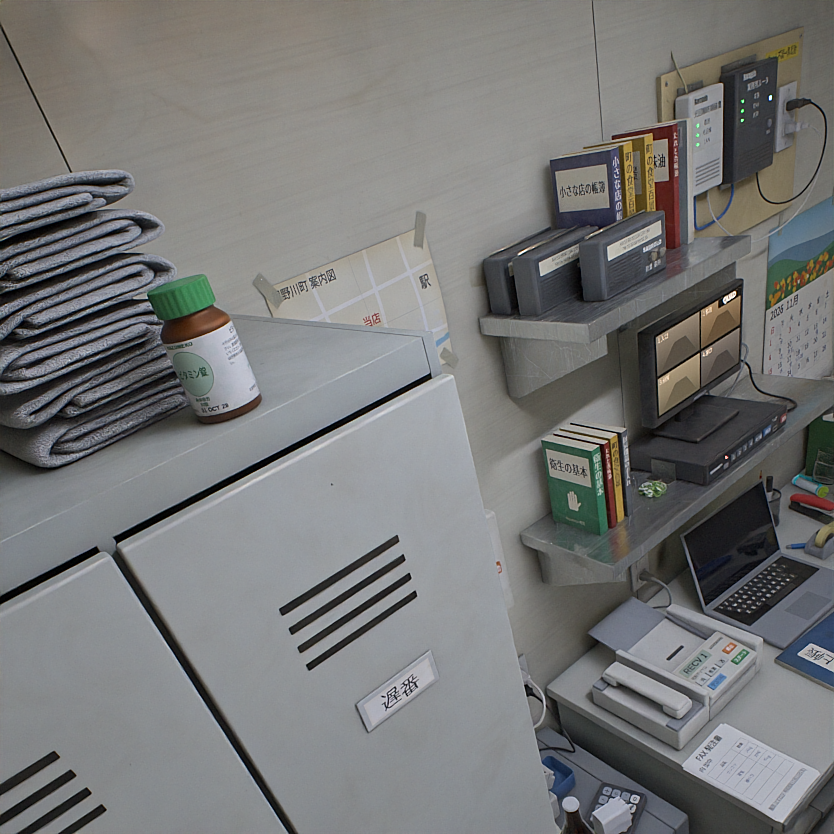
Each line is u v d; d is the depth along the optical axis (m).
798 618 1.664
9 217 0.425
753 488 1.788
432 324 1.126
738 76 1.308
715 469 1.415
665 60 1.252
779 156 1.546
